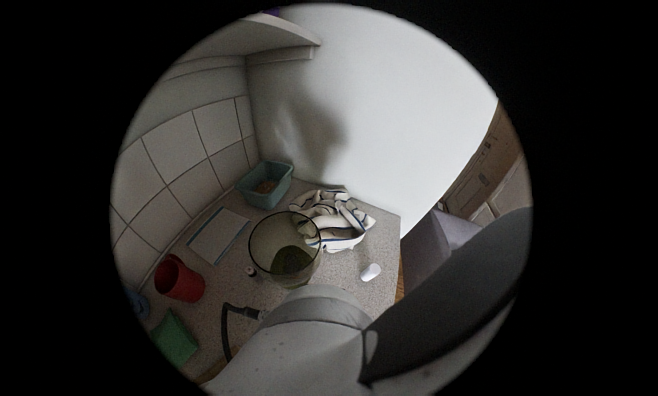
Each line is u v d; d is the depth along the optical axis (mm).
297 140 443
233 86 302
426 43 120
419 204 422
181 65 118
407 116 270
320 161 470
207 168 355
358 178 457
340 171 467
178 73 127
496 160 985
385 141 338
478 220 1026
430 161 317
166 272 200
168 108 171
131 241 167
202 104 251
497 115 789
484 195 1206
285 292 287
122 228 138
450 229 783
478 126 189
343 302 65
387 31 137
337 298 68
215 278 278
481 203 1240
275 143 485
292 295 99
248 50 205
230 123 360
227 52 178
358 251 375
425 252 748
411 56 164
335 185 519
